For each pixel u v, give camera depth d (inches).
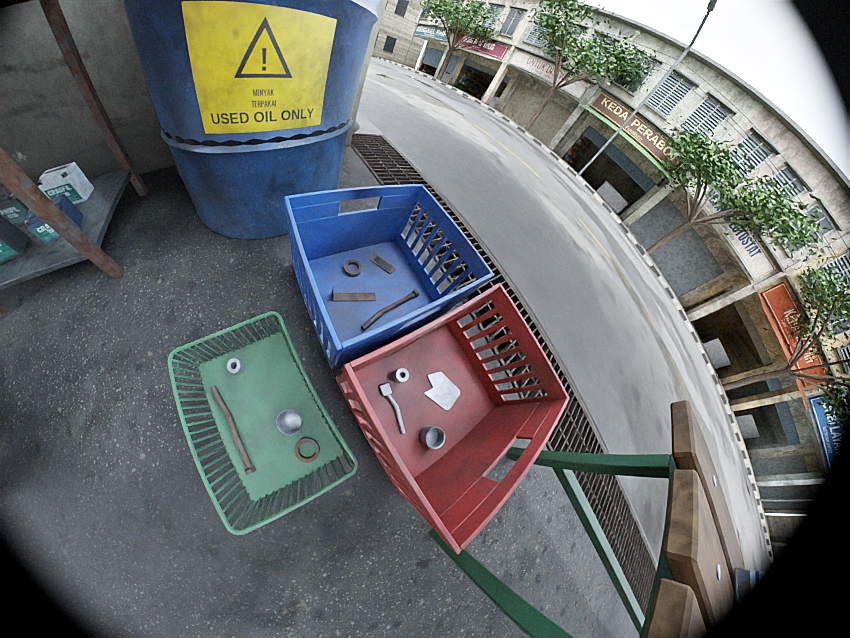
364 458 13.49
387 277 24.21
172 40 4.96
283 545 7.42
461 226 35.74
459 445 15.26
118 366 9.10
